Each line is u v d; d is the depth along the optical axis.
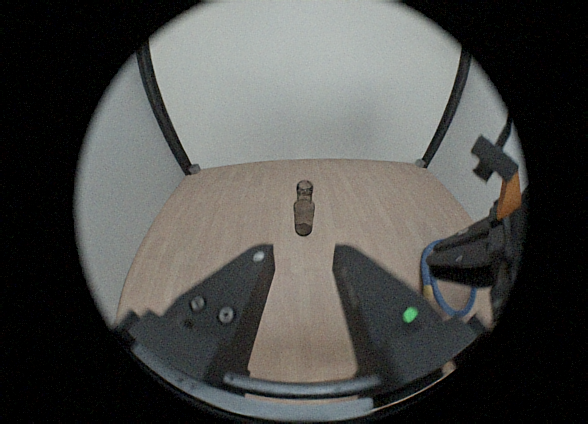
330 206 0.374
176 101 0.297
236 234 0.311
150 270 0.218
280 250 0.286
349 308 0.053
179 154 0.424
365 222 0.335
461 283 0.059
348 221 0.338
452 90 0.264
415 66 0.247
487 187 0.248
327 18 0.173
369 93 0.356
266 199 0.394
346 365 0.133
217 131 0.424
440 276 0.088
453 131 0.357
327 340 0.167
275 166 0.521
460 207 0.370
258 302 0.056
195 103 0.326
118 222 0.191
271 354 0.149
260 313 0.057
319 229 0.323
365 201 0.388
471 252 0.057
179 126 0.370
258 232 0.317
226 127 0.420
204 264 0.253
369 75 0.307
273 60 0.273
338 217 0.348
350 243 0.296
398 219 0.339
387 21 0.148
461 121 0.300
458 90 0.237
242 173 0.493
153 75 0.187
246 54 0.246
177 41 0.142
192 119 0.365
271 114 0.409
